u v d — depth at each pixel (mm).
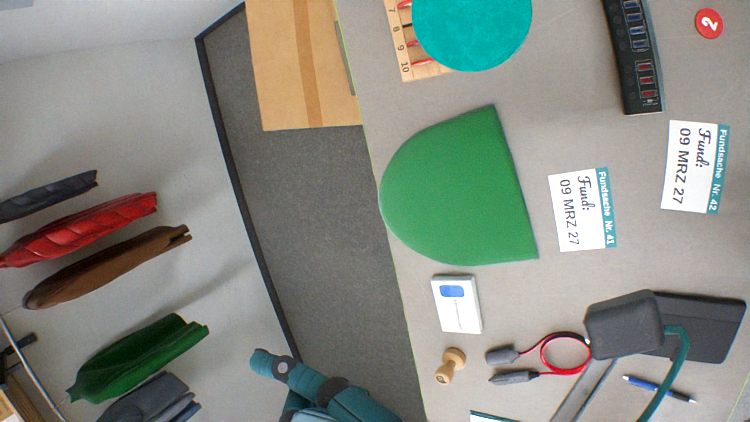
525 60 370
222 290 2168
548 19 337
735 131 257
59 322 1341
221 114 2164
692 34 252
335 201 1879
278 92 1132
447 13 259
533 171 414
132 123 1688
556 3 324
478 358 567
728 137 264
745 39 216
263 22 1058
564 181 395
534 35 353
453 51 270
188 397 1467
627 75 292
